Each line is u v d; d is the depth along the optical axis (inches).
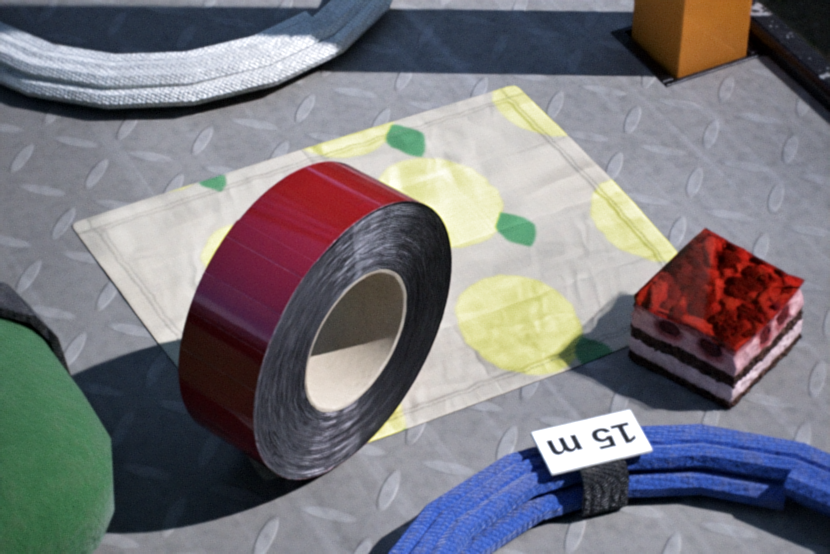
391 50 53.09
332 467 42.62
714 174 49.64
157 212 48.51
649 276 47.02
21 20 53.97
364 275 40.60
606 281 46.88
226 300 39.47
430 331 43.45
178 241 47.78
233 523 41.79
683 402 44.25
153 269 47.10
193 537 41.52
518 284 46.80
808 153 50.22
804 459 41.74
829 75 51.61
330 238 39.34
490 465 41.67
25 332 40.50
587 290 46.67
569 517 41.94
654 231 48.11
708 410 44.08
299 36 51.77
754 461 41.70
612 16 54.19
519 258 47.42
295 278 39.02
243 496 42.30
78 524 38.27
